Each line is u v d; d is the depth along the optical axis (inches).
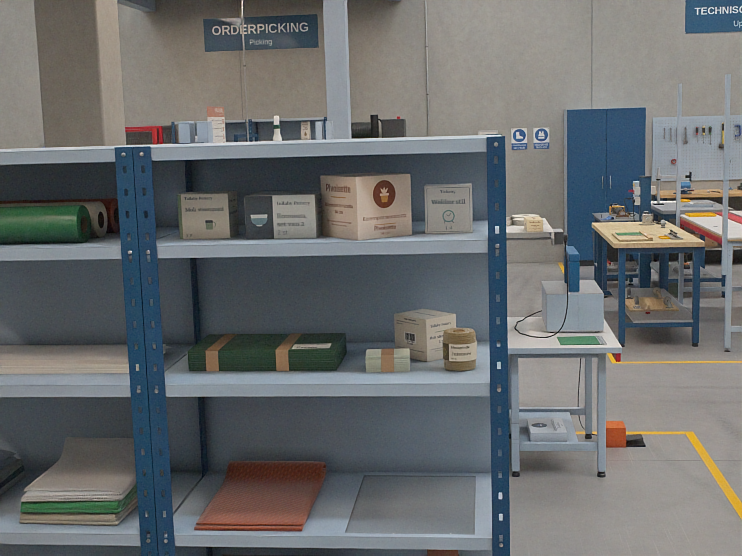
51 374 98.34
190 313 110.15
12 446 114.46
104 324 111.29
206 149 89.71
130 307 92.39
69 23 288.87
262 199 93.10
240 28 527.87
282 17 524.93
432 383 90.77
